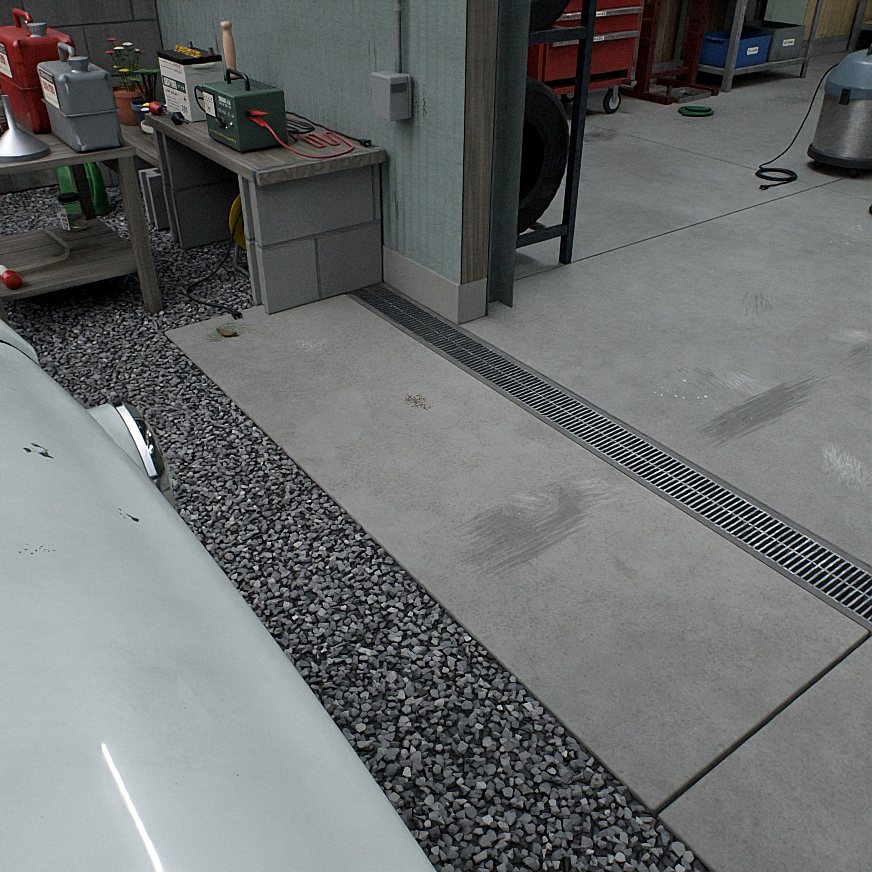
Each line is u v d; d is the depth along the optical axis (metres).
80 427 0.583
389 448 1.783
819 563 1.483
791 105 4.665
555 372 2.068
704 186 3.377
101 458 0.547
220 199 2.759
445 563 1.479
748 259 2.708
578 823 1.073
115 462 0.550
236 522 1.579
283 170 2.117
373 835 0.333
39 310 2.370
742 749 1.161
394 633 1.339
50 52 2.140
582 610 1.384
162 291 2.492
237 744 0.336
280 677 0.402
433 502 1.626
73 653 0.338
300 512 1.610
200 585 0.449
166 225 2.923
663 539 1.536
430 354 2.145
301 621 1.365
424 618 1.377
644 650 1.311
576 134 2.443
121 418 0.770
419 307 2.389
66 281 2.211
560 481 1.686
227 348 2.169
